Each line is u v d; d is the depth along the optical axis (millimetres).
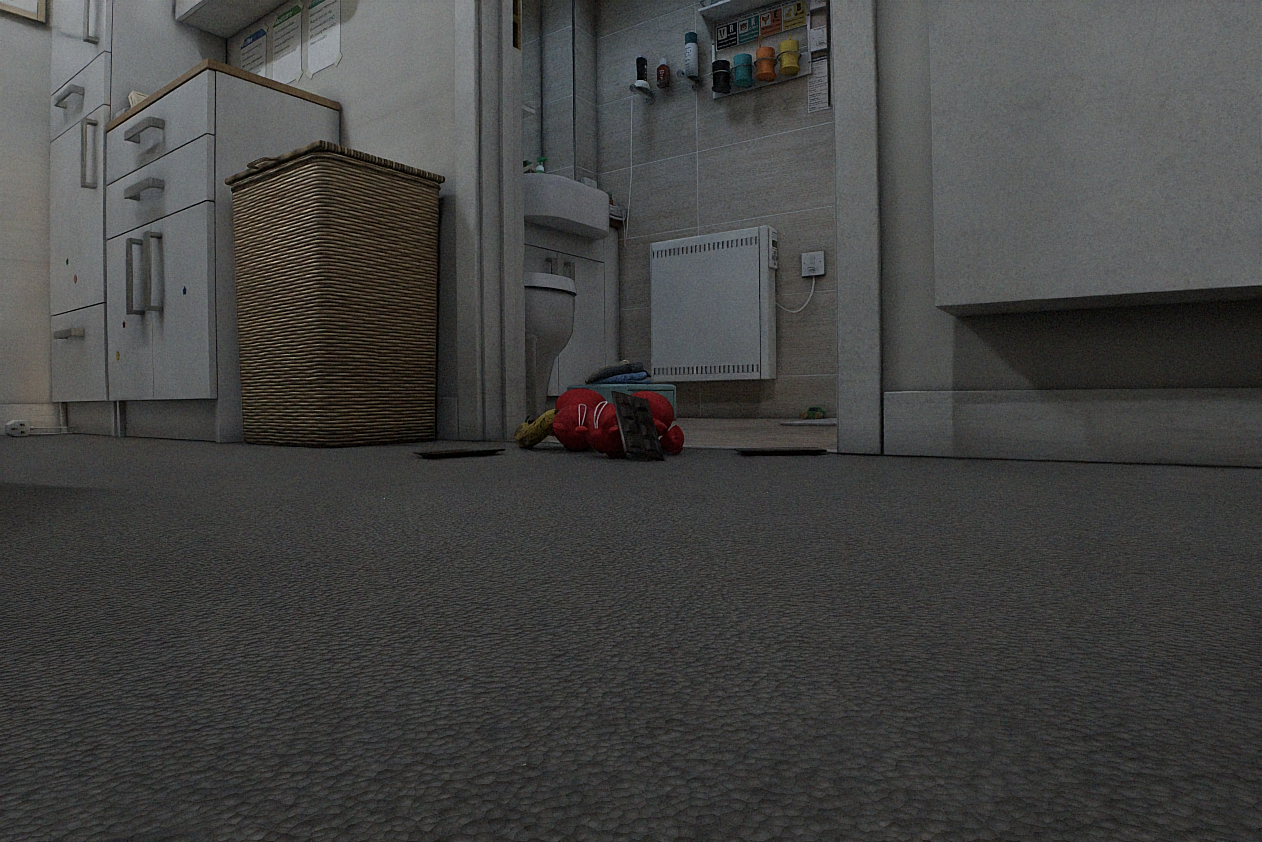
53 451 1350
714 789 166
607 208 2873
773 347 2713
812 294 2695
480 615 304
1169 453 857
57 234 2113
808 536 466
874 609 304
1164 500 583
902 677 230
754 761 178
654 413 1114
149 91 1981
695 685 227
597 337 3068
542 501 639
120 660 247
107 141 1881
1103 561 378
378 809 158
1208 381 843
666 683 229
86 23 1874
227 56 2161
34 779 165
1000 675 229
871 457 1036
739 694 220
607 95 3203
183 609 311
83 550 434
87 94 1955
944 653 250
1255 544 407
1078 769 168
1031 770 169
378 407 1447
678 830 150
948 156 877
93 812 153
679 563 396
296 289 1390
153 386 1734
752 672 237
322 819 153
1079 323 921
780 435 1630
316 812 156
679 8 2979
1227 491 625
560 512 577
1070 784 162
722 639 271
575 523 526
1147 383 880
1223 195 721
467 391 1555
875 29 1048
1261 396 802
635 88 2952
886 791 163
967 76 860
